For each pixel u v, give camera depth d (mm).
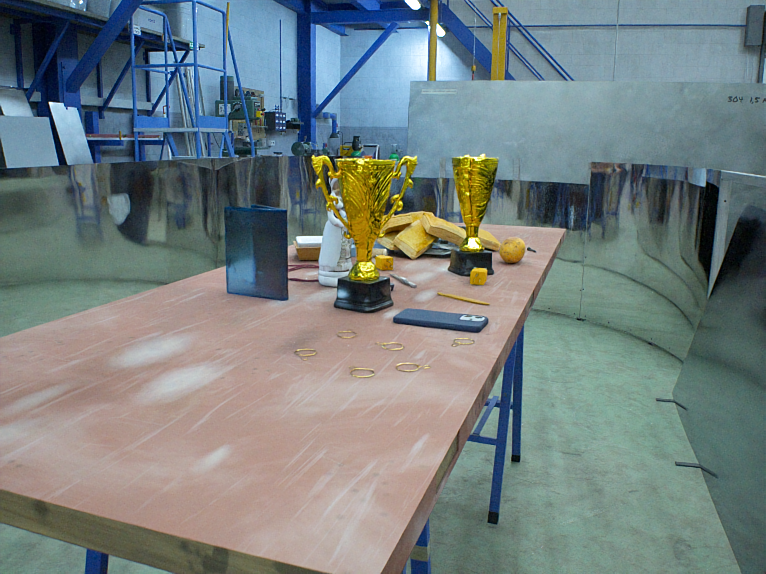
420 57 12591
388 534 508
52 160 4643
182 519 523
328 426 703
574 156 5281
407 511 541
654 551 1884
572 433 2680
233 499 555
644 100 5120
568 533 1978
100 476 586
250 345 978
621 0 11553
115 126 6263
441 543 1926
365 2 10432
